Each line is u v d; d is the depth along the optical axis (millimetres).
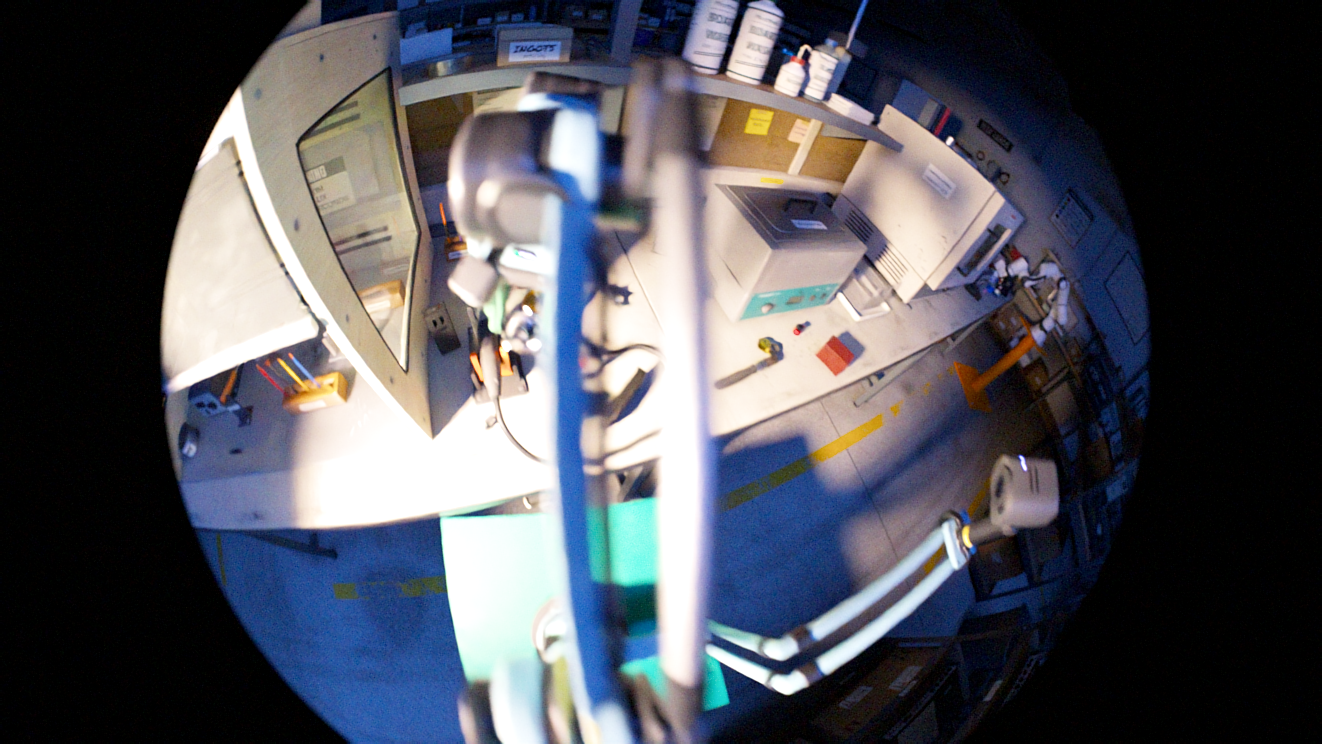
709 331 92
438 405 550
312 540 761
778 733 743
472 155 92
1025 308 2574
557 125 102
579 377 109
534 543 525
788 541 1377
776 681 213
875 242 1073
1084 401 1522
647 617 487
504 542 513
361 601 814
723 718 854
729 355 744
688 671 82
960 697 464
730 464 1553
